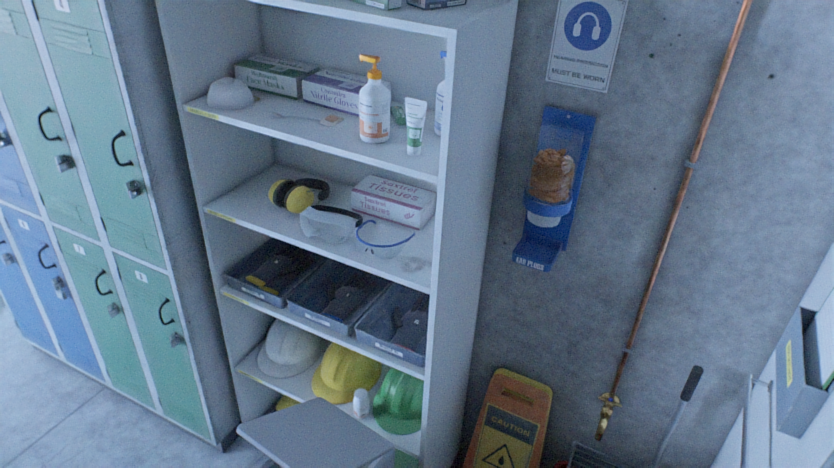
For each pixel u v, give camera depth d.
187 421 2.276
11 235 2.187
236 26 1.626
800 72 1.156
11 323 2.882
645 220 1.462
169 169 1.648
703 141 1.305
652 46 1.258
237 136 1.761
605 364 1.748
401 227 1.668
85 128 1.614
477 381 2.052
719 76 1.208
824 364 1.062
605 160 1.434
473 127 1.318
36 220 2.030
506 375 1.932
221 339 2.094
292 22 1.651
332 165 1.850
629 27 1.261
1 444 2.320
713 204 1.364
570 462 1.836
